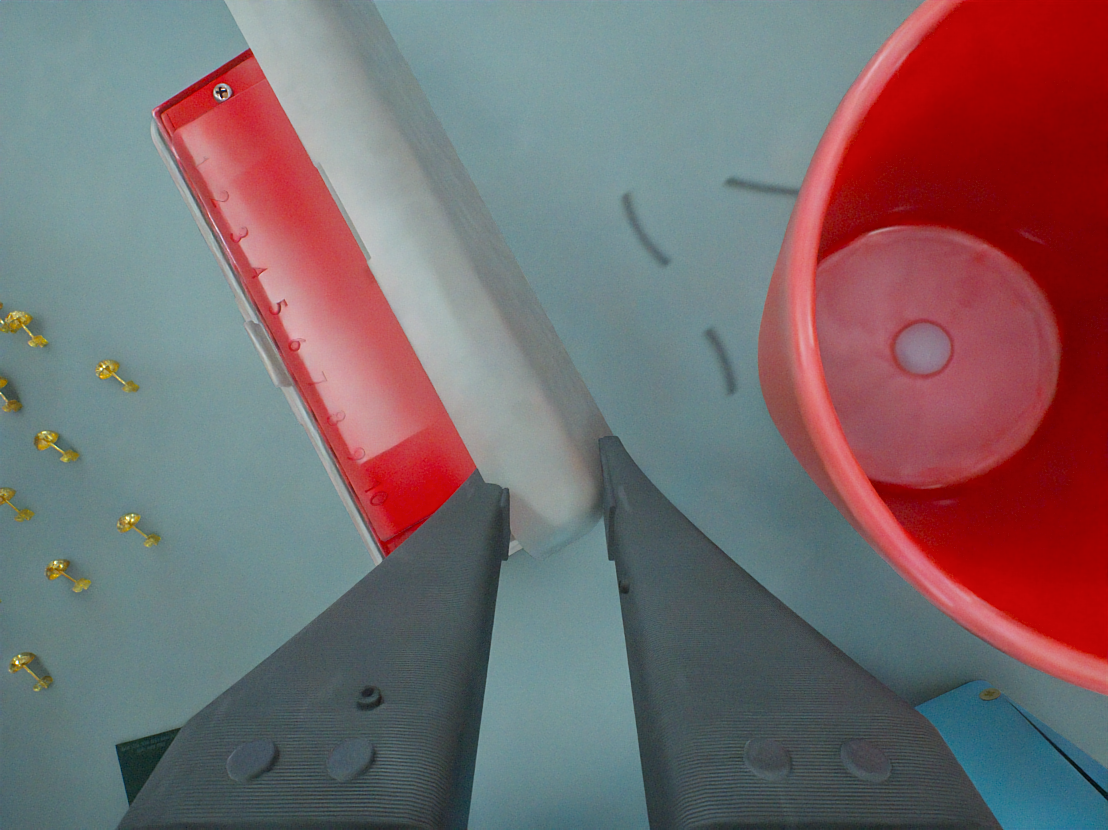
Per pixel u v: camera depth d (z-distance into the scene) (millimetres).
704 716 69
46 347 210
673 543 103
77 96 211
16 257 212
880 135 115
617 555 112
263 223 168
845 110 91
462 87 197
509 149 195
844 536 183
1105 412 155
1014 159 144
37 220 212
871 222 172
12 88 213
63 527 209
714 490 187
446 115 198
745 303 187
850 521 100
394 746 66
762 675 75
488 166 196
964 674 179
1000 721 158
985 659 178
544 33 195
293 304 167
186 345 205
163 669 204
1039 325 171
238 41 205
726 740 66
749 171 187
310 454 200
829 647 80
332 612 87
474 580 94
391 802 60
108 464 207
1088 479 148
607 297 191
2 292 212
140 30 209
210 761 64
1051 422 168
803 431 97
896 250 175
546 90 194
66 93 211
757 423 186
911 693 180
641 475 129
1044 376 171
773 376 118
